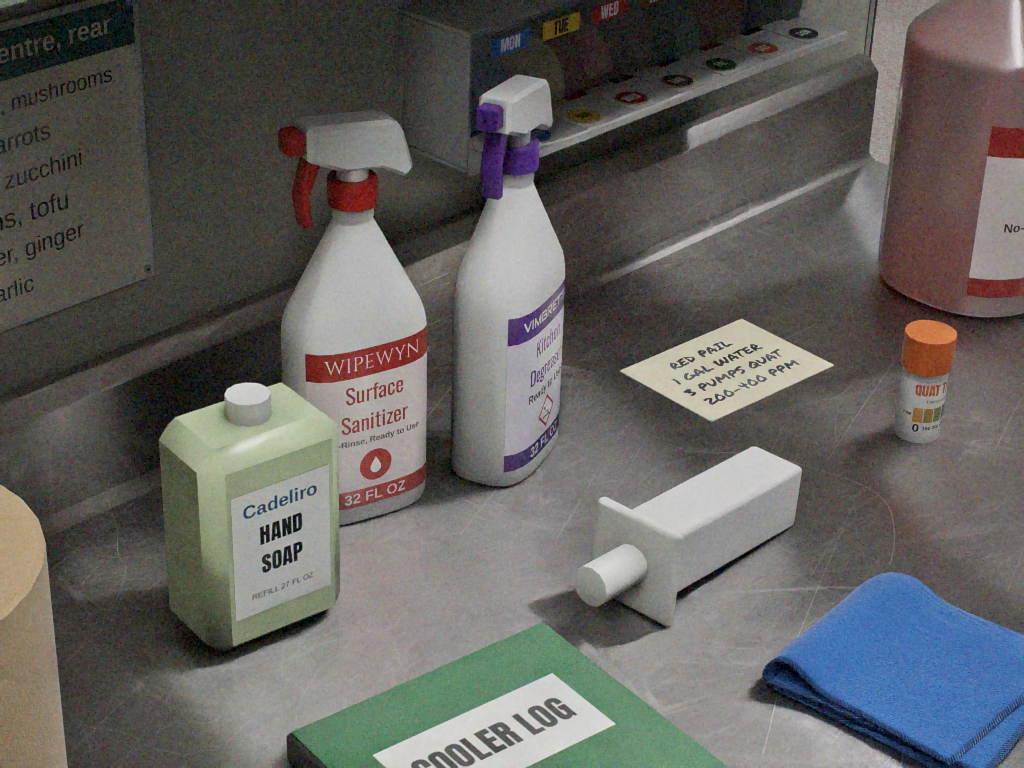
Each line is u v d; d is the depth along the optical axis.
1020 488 1.520
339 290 1.371
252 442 1.263
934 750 1.244
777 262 1.831
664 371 1.654
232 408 1.272
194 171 1.464
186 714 1.270
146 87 1.406
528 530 1.455
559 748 1.224
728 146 1.860
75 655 1.318
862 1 1.994
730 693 1.302
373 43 1.545
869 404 1.620
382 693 1.264
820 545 1.448
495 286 1.428
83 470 1.444
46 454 1.415
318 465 1.292
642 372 1.652
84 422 1.429
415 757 1.213
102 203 1.410
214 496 1.256
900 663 1.317
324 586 1.338
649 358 1.672
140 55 1.387
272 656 1.322
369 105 1.566
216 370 1.502
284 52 1.484
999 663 1.319
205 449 1.254
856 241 1.873
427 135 1.576
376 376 1.406
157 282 1.478
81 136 1.376
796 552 1.440
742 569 1.420
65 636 1.334
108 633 1.338
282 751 1.242
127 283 1.452
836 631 1.324
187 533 1.286
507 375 1.453
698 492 1.403
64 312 1.426
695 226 1.869
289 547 1.305
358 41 1.533
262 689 1.293
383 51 1.555
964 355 1.693
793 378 1.650
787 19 1.804
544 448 1.525
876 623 1.342
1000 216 1.698
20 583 1.040
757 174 1.910
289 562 1.310
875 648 1.327
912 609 1.361
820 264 1.830
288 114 1.509
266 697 1.286
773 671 1.313
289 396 1.307
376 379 1.407
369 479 1.442
